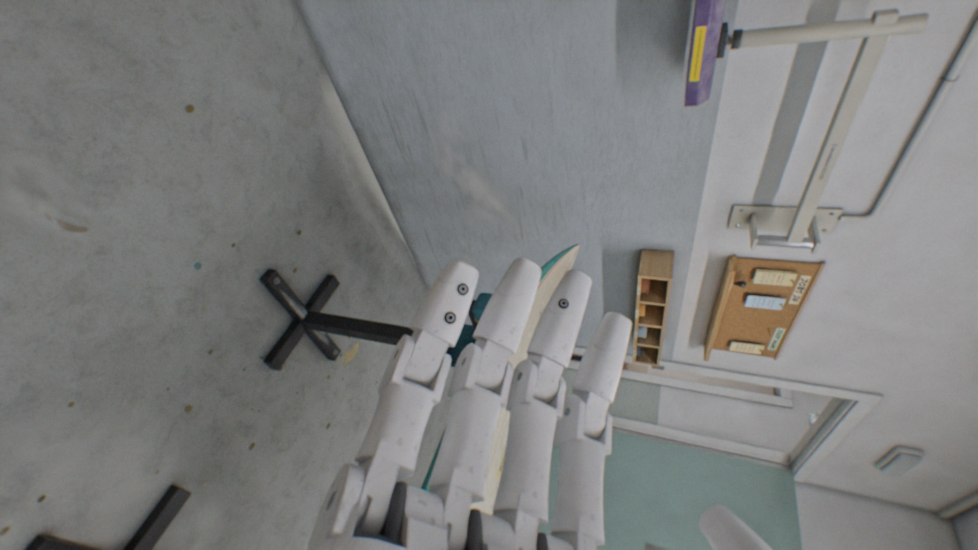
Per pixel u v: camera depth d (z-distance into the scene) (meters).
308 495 1.703
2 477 0.873
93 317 0.987
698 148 1.346
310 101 1.508
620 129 1.381
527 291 0.135
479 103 1.472
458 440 0.111
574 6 1.166
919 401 1.858
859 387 1.912
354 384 1.901
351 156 1.732
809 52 1.078
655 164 1.432
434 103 1.528
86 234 0.959
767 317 1.762
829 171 1.148
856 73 0.972
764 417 3.009
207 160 1.194
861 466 2.368
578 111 1.381
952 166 1.163
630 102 1.308
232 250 1.291
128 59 0.999
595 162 1.498
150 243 1.082
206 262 1.221
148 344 1.102
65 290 0.935
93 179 0.961
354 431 1.935
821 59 1.081
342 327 1.465
